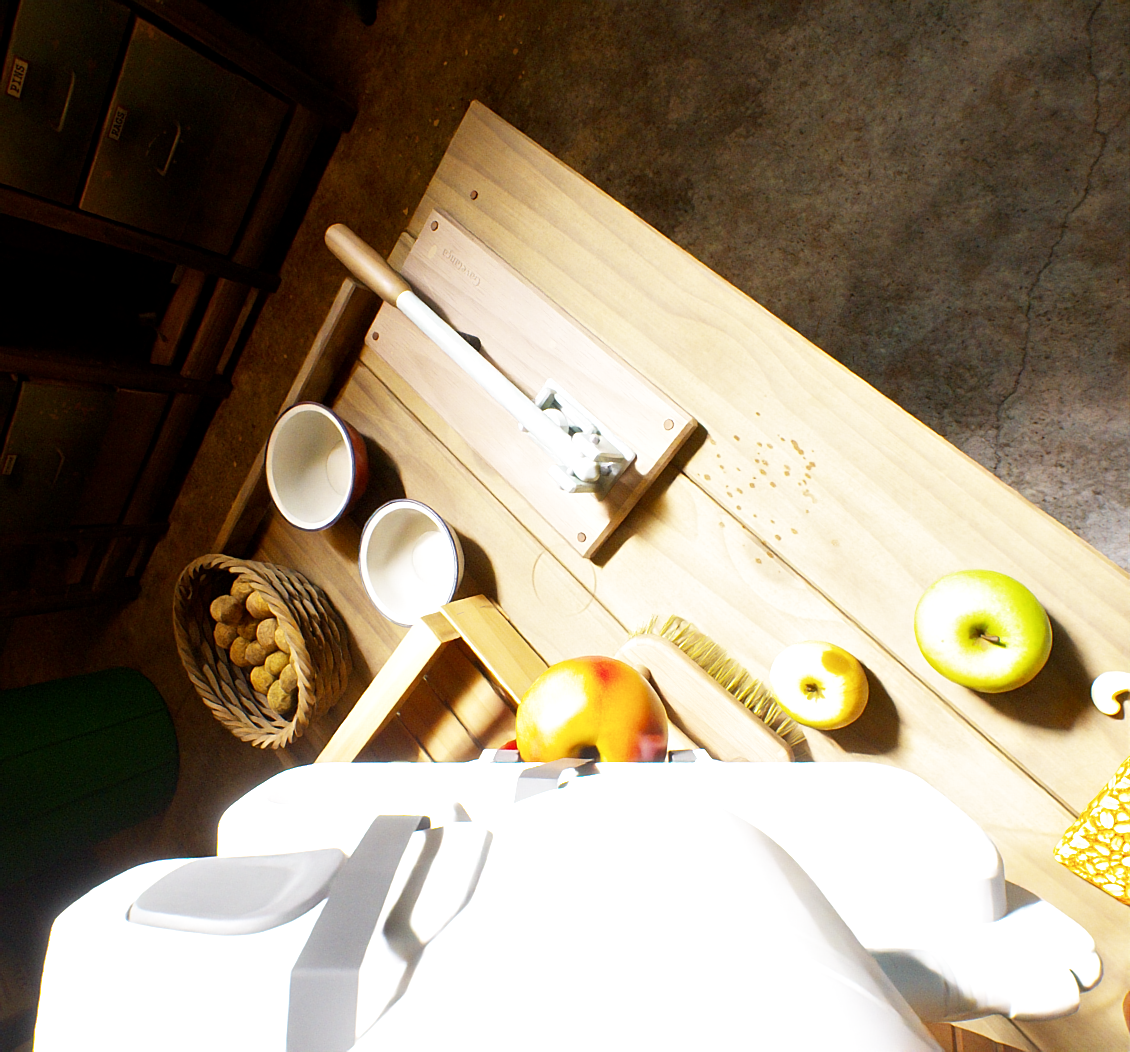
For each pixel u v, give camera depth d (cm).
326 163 174.6
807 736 48.4
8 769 185.4
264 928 8.6
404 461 65.1
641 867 8.0
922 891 13.7
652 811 9.9
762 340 47.8
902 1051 6.0
